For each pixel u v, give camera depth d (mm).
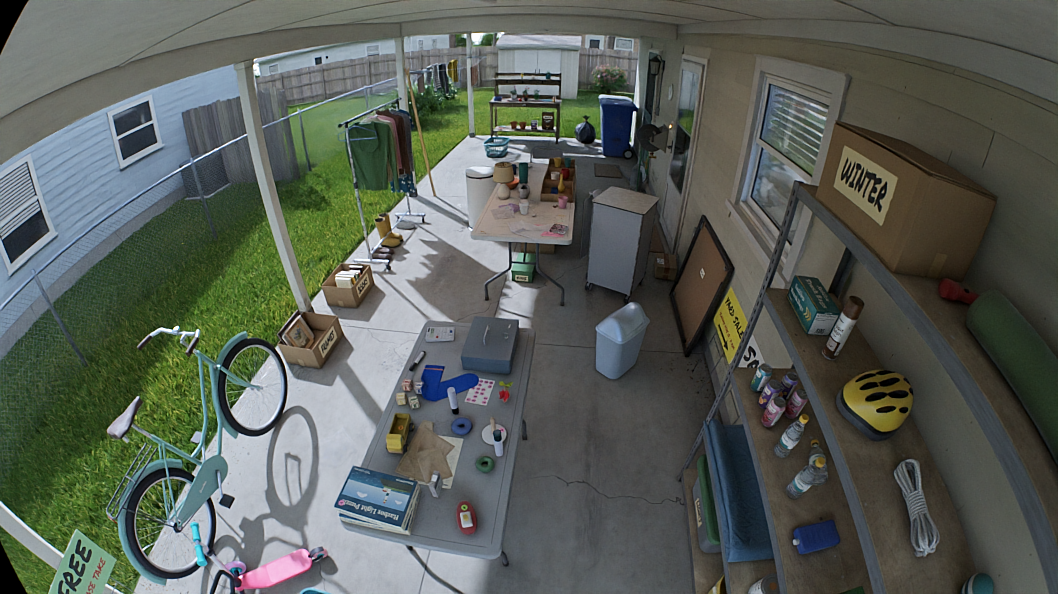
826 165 972
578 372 2923
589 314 3470
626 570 1762
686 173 3762
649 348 3137
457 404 1665
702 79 3181
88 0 272
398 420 1605
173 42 1153
